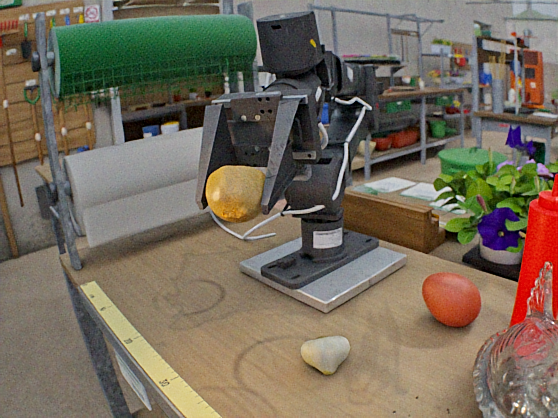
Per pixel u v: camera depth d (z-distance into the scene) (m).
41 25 0.558
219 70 0.783
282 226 0.826
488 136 6.568
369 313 0.514
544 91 7.662
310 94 0.393
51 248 3.146
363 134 0.725
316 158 0.417
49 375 1.643
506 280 0.544
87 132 3.112
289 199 0.580
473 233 0.592
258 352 0.457
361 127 0.711
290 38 0.426
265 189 0.360
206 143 0.398
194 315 0.539
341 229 0.601
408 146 4.711
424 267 0.614
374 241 0.656
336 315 0.517
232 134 0.425
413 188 1.205
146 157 0.704
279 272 0.582
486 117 3.083
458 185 0.671
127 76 0.659
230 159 0.425
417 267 0.617
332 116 0.726
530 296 0.378
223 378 0.417
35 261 2.904
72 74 0.583
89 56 0.590
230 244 0.759
